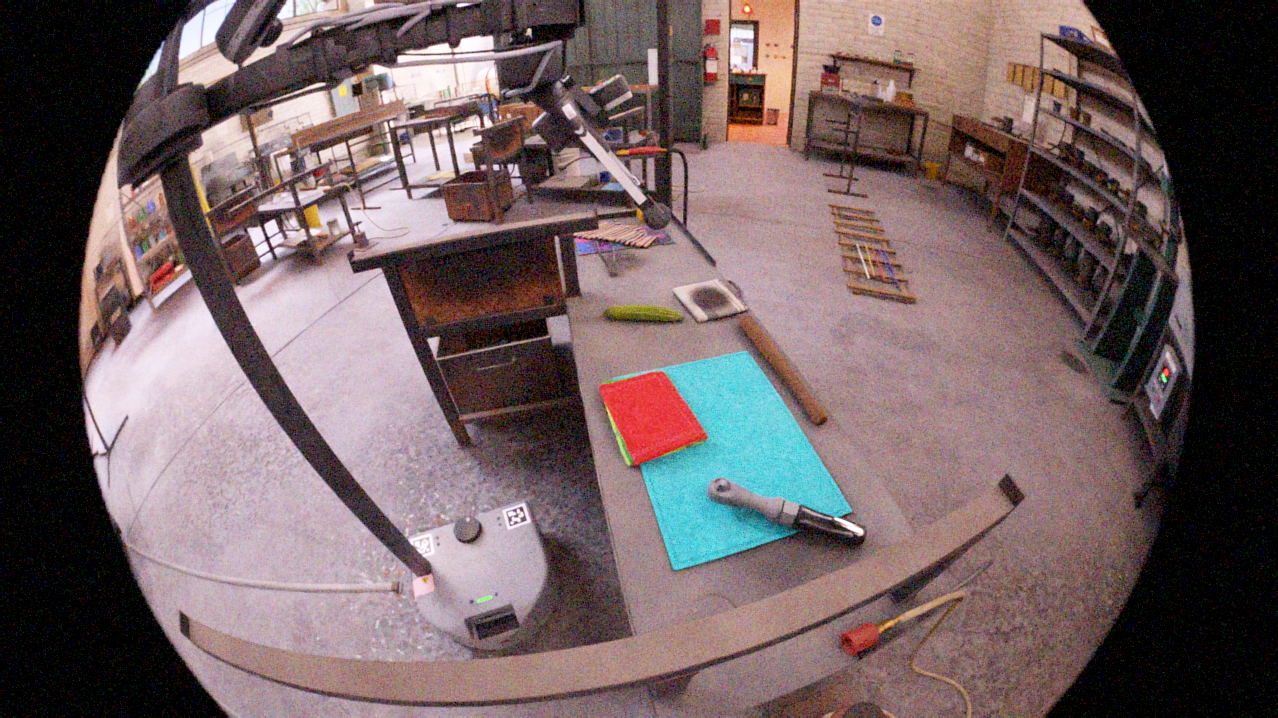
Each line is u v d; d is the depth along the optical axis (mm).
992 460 1148
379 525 683
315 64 273
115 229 2283
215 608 705
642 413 739
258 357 432
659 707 378
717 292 1085
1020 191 2438
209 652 180
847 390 1498
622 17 4486
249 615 743
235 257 2630
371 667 240
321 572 931
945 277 2202
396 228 3180
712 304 1039
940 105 3915
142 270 3063
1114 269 1322
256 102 264
